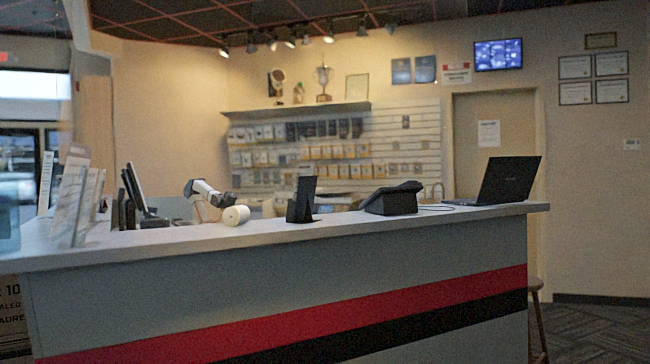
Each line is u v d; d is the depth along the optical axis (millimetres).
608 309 3829
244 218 1457
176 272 1261
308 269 1465
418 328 1694
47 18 6000
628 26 3800
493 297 1894
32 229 1487
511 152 4286
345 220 1509
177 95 4907
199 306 1294
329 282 1503
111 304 1180
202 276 1297
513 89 4205
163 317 1245
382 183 4574
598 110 3904
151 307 1229
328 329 1503
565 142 4004
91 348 1157
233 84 5147
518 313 1975
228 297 1335
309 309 1468
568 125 3991
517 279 1969
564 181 4018
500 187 1831
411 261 1674
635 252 3843
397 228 1517
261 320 1387
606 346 3074
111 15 3901
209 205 5091
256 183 4959
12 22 6092
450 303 1773
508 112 4283
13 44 6664
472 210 1699
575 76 3950
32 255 1012
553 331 3390
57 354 1119
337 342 1521
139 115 4719
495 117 4325
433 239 1726
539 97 4054
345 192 4726
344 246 1531
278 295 1414
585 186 3961
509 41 4077
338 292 1521
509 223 1938
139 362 1215
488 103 4342
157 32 4441
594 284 3961
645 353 2932
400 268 1649
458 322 1796
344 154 4701
